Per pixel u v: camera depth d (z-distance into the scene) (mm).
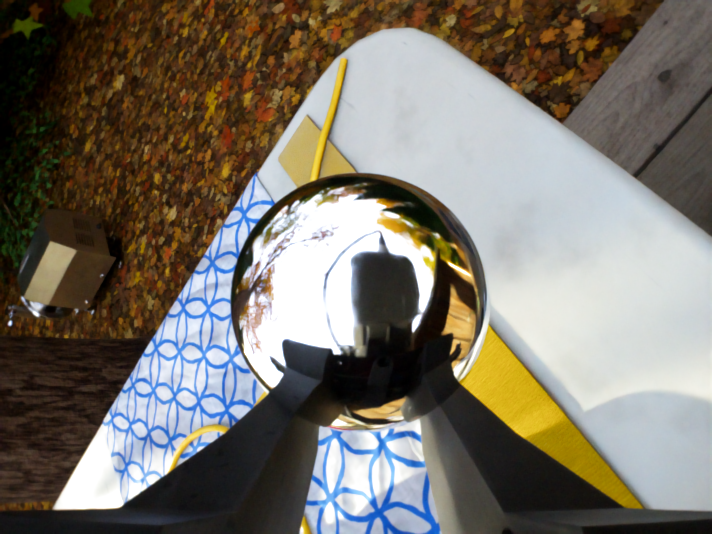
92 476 503
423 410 90
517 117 259
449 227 88
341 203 88
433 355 86
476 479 79
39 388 1598
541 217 243
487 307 90
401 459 268
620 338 211
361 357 86
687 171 677
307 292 87
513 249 249
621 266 215
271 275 89
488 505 74
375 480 277
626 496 197
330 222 88
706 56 679
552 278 234
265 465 80
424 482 257
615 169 226
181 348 426
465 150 277
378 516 272
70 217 2779
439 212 89
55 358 1710
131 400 467
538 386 228
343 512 287
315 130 357
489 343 247
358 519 280
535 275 240
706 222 652
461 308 86
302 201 90
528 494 71
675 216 206
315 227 88
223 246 407
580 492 71
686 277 198
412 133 303
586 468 208
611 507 68
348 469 290
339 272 86
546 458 80
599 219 225
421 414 90
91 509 63
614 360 211
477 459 80
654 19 734
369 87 333
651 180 706
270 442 86
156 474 421
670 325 199
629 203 217
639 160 721
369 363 86
